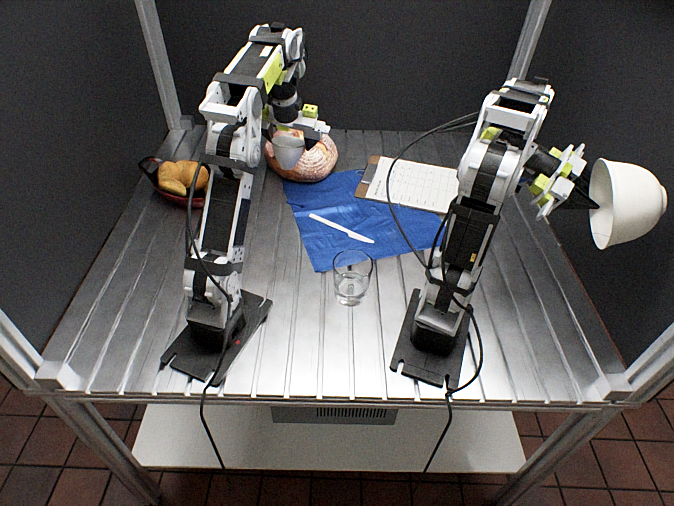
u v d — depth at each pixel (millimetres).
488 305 916
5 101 701
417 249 1032
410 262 1001
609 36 894
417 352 814
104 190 1016
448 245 707
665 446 1459
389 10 1189
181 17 1206
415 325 789
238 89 750
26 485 1315
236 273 755
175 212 1106
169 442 1195
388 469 1161
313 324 866
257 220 1111
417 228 1088
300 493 1321
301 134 1197
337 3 1178
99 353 804
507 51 1264
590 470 1396
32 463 1361
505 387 778
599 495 1342
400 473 1372
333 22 1212
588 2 971
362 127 1440
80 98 909
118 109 1073
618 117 859
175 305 890
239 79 695
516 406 807
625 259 828
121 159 1095
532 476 1070
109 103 1028
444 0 1171
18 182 735
